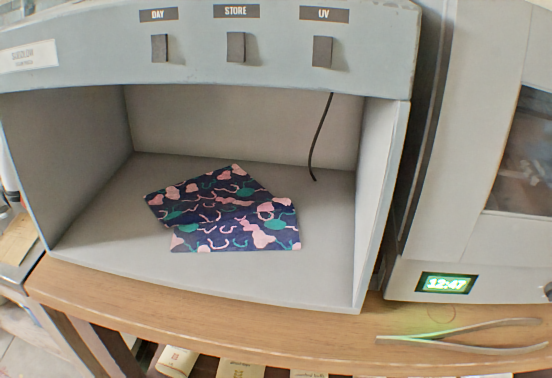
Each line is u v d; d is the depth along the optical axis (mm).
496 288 557
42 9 902
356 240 689
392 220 634
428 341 536
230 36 363
